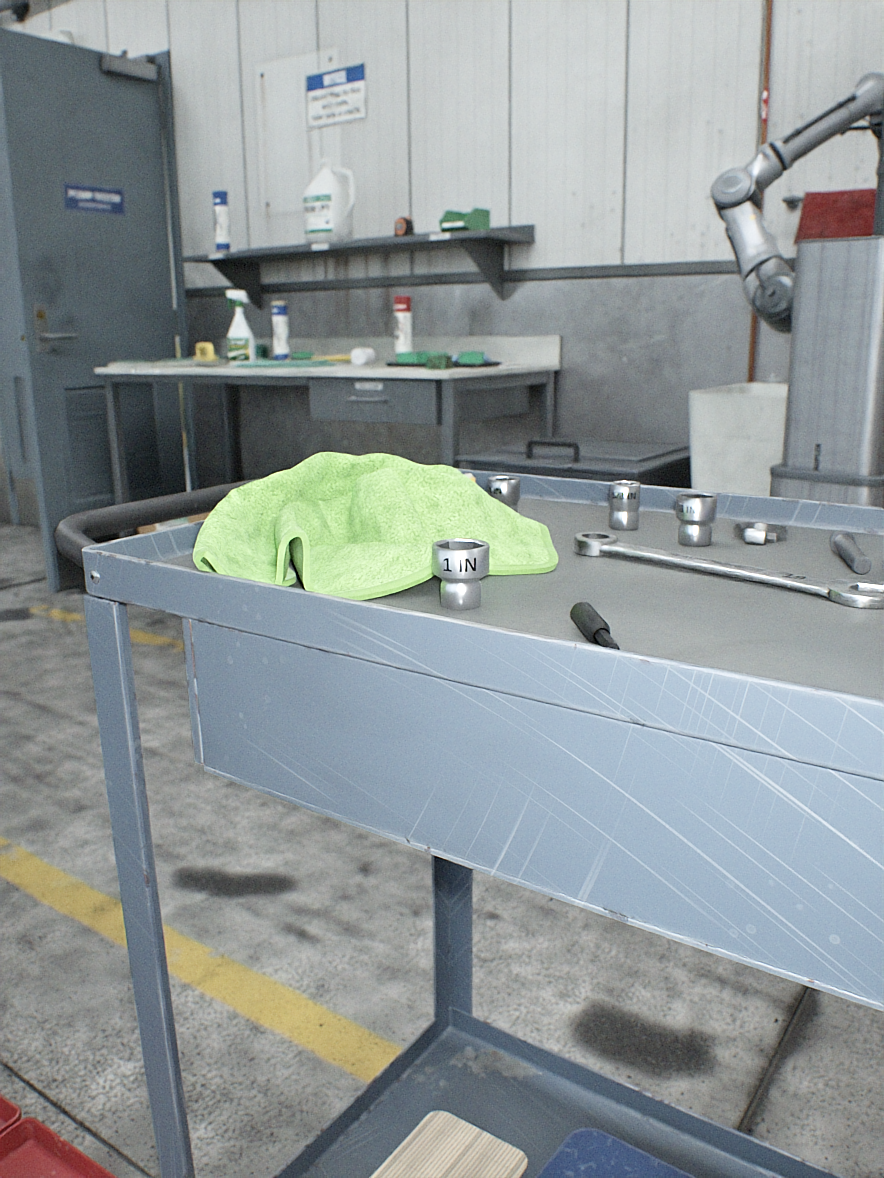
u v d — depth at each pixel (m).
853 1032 1.378
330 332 3.671
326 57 3.392
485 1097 1.078
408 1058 1.119
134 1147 1.196
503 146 3.077
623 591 0.607
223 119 3.740
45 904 1.730
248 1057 1.356
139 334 3.989
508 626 0.539
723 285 2.777
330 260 3.592
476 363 2.832
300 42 3.442
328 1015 1.442
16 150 3.403
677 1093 1.276
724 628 0.530
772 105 2.580
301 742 0.573
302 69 3.464
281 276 3.750
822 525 0.790
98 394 3.882
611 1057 1.347
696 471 2.351
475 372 2.727
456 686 0.494
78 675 2.913
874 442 1.544
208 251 3.950
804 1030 1.387
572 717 0.457
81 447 3.844
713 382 2.862
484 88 3.067
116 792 0.695
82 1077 1.314
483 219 2.960
